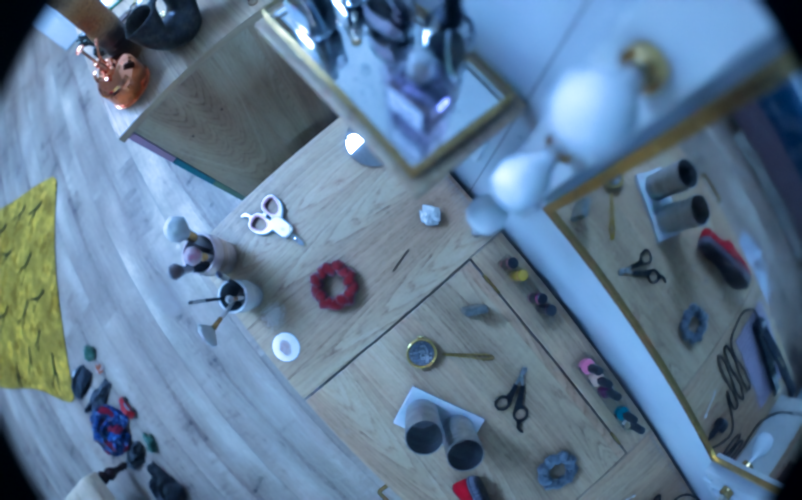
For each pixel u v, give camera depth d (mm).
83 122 1546
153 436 1420
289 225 709
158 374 1448
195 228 1494
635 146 268
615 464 687
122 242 1492
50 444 1405
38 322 1451
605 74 146
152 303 1471
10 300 1459
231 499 1404
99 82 530
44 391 1419
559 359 704
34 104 1571
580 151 159
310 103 1157
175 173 1514
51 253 1479
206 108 811
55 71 1586
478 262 718
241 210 728
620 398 623
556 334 708
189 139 853
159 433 1426
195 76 693
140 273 1481
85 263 1486
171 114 728
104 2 676
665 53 150
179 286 1477
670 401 534
